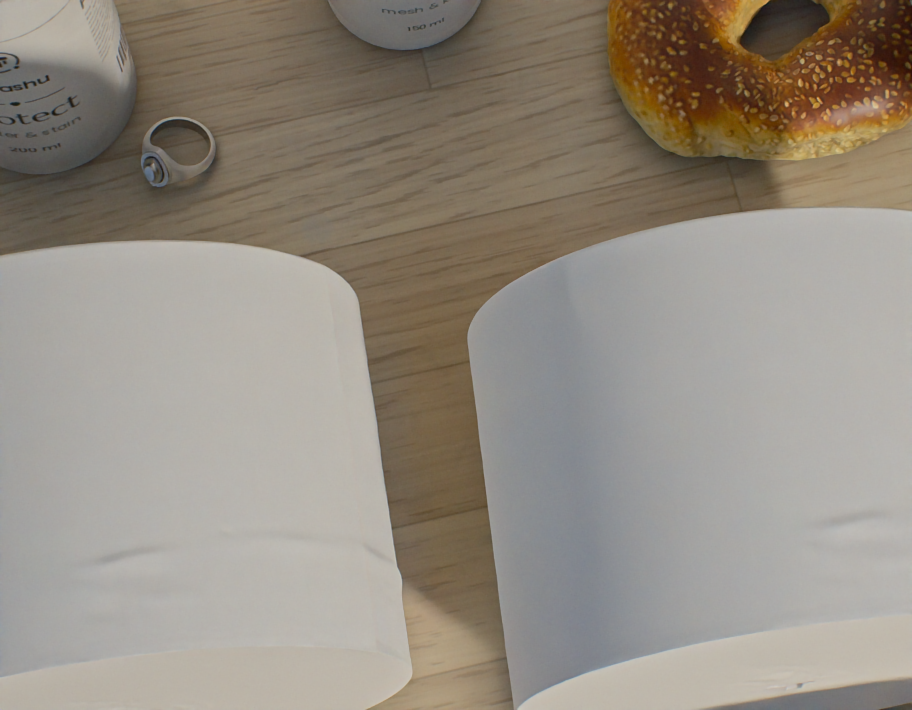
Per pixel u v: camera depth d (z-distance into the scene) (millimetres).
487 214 684
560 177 688
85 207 686
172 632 515
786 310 534
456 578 649
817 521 519
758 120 671
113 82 668
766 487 521
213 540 525
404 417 664
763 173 687
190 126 693
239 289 552
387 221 684
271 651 528
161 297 542
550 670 542
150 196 687
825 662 555
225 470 532
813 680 573
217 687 556
